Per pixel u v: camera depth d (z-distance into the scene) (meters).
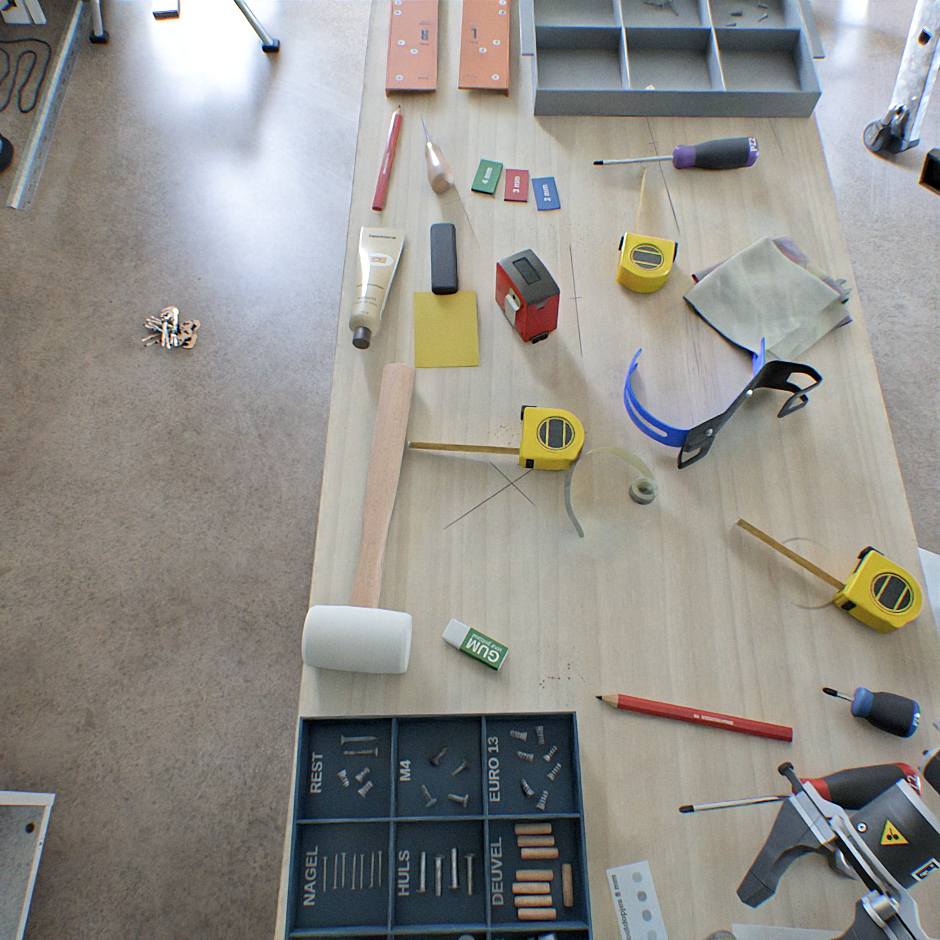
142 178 1.967
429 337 0.846
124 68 2.131
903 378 1.751
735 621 0.725
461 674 0.701
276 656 1.473
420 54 1.020
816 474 0.789
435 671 0.702
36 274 1.837
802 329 0.854
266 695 1.443
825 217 0.931
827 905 0.629
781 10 1.081
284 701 1.439
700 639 0.717
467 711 0.688
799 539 0.760
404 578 0.738
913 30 1.842
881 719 0.665
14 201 1.918
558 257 0.900
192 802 1.365
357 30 2.209
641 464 0.779
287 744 1.408
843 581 0.743
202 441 1.660
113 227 1.899
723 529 0.763
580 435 0.770
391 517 0.763
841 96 2.125
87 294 1.815
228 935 1.282
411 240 0.908
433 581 0.737
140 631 1.489
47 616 1.499
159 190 1.951
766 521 0.767
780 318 0.857
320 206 1.936
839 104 2.112
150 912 1.295
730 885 0.634
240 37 2.190
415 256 0.898
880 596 0.707
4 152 1.961
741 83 1.021
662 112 0.990
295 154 2.008
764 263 0.883
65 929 1.283
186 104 2.077
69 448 1.649
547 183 0.945
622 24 1.017
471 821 0.647
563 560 0.747
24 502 1.596
